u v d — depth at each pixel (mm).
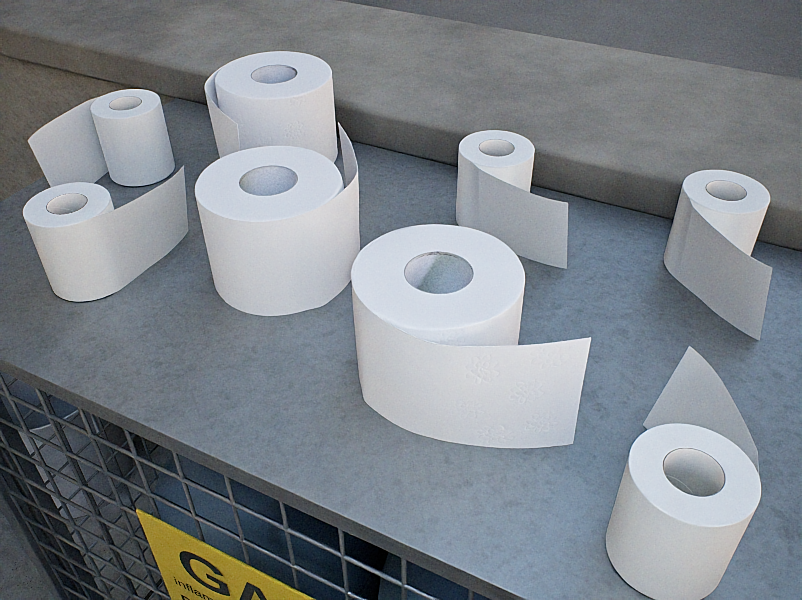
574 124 785
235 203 583
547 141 758
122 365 582
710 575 412
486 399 487
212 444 522
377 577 1087
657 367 574
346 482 496
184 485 606
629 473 407
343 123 849
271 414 542
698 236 606
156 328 615
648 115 799
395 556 894
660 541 399
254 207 579
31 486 799
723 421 453
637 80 866
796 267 666
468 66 903
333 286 634
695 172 643
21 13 1063
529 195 626
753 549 455
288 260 591
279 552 892
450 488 491
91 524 1383
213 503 892
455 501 483
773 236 691
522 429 504
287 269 596
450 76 881
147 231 653
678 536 390
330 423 535
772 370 570
